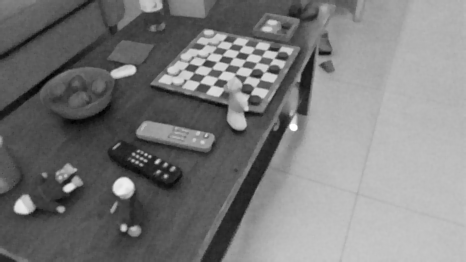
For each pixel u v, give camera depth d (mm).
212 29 1160
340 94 1622
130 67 998
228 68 985
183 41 1112
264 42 1074
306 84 1426
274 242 1123
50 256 625
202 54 1020
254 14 1224
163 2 1304
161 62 1035
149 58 1051
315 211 1198
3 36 1310
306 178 1295
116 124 856
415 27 2019
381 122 1489
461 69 1733
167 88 931
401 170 1311
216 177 738
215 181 731
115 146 779
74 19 1615
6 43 1327
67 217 679
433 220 1164
